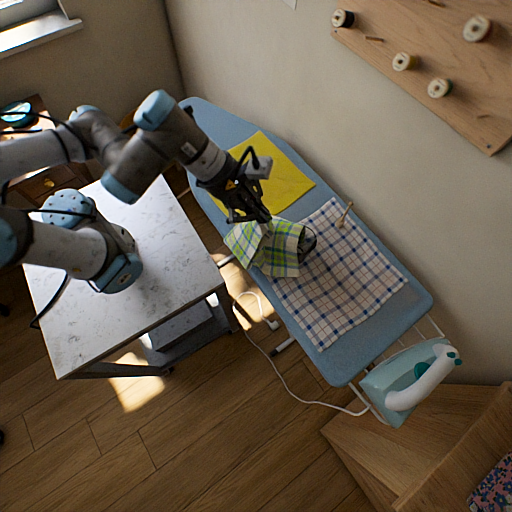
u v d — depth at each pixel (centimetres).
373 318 67.2
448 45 40.7
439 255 66.0
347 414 124.0
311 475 122.8
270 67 81.9
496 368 68.6
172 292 66.6
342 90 64.4
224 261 161.9
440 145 51.7
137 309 64.8
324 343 64.7
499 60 36.5
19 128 104.0
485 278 58.3
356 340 65.1
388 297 69.4
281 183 82.9
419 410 84.9
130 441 127.0
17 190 98.9
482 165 47.2
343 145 74.2
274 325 146.3
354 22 50.1
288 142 96.0
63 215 51.2
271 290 69.8
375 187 72.5
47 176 101.7
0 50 95.2
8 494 117.1
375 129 62.6
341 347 64.4
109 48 118.8
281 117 91.4
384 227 77.7
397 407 51.6
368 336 65.5
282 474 122.9
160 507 117.0
